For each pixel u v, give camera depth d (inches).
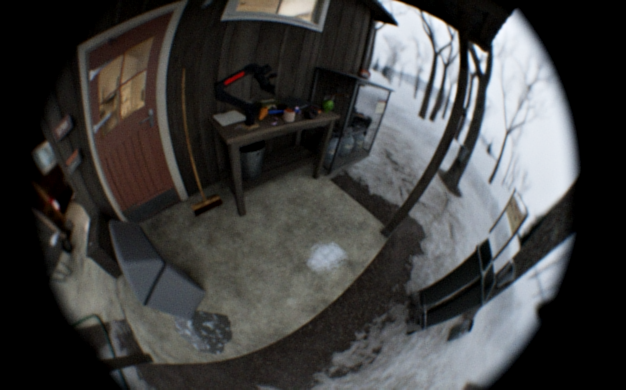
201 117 44.81
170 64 22.80
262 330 30.07
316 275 46.78
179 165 48.28
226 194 64.02
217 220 54.49
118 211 26.41
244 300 36.44
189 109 39.68
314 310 37.73
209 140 52.90
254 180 59.15
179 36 16.40
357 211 69.14
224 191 64.93
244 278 41.83
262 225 57.20
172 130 38.91
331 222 63.08
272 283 42.62
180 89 32.43
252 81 49.46
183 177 52.25
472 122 67.20
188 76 31.52
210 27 22.22
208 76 36.96
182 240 44.36
